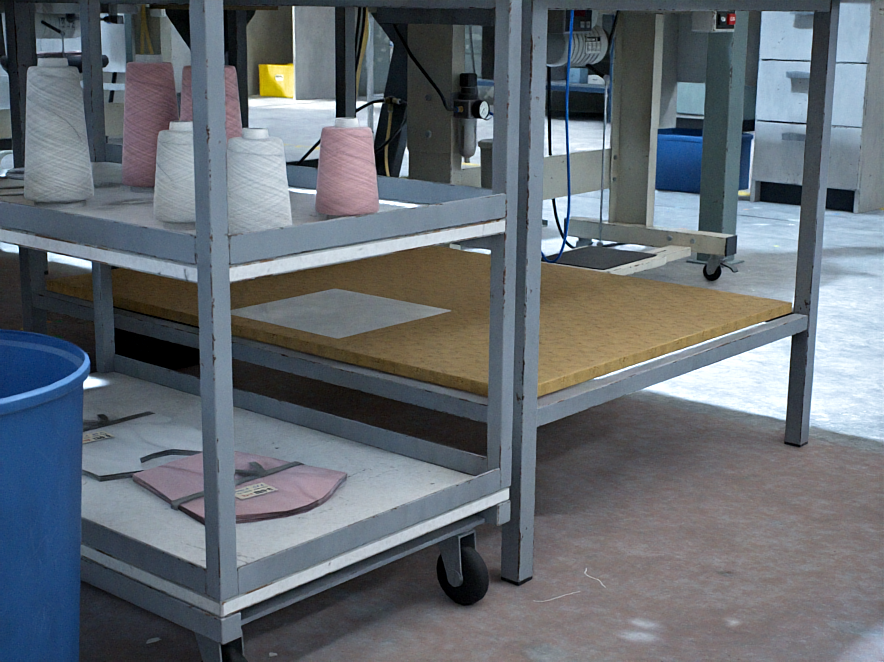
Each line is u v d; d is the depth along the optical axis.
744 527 1.952
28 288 2.364
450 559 1.675
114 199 1.688
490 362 1.626
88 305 2.270
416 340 1.983
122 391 2.048
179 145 1.443
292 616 1.653
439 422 2.426
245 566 1.350
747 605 1.697
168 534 1.501
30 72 1.578
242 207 1.375
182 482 1.637
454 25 2.985
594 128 8.249
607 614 1.668
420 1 1.694
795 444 2.312
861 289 3.614
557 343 1.974
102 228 1.357
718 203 3.890
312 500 1.582
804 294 2.256
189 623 1.372
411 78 3.074
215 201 1.249
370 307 2.190
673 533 1.927
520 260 1.657
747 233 4.487
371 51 7.686
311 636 1.602
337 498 1.616
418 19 2.827
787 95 5.032
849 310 3.361
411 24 3.047
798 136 4.994
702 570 1.801
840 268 3.903
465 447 2.291
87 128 2.066
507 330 1.611
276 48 10.956
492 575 1.779
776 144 5.092
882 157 5.034
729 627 1.637
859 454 2.277
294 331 2.029
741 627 1.637
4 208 1.466
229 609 1.344
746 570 1.803
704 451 2.284
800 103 5.004
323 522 1.541
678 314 2.169
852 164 4.914
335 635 1.605
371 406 2.517
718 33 3.802
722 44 3.800
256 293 2.290
